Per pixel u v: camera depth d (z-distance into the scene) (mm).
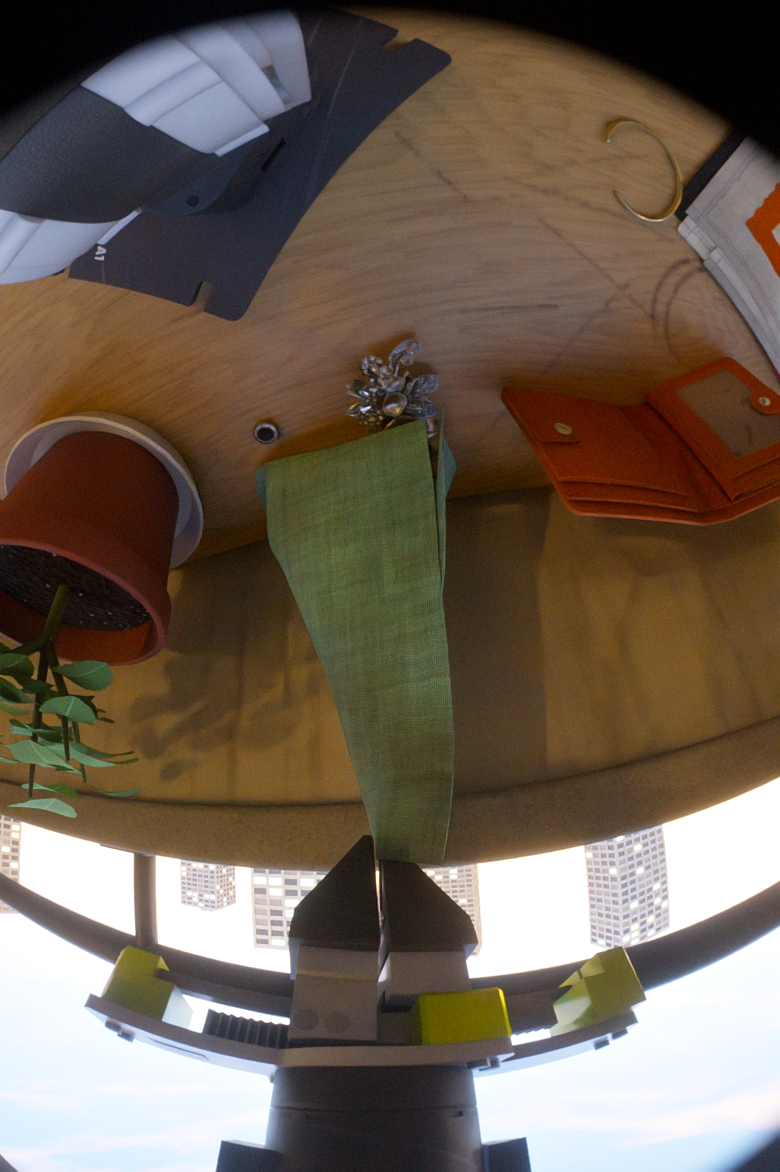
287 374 175
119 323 125
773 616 171
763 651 166
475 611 240
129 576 163
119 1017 53
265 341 155
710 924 134
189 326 139
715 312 96
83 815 235
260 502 264
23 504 133
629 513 137
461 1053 50
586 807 162
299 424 207
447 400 194
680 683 181
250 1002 75
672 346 131
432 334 155
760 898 124
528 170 61
